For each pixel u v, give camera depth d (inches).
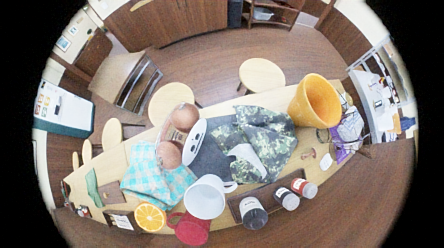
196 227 9.80
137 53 28.62
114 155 11.73
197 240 7.57
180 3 23.93
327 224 4.84
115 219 9.37
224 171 11.45
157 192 9.68
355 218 3.01
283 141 10.56
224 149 11.59
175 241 8.80
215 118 12.23
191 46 48.33
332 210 5.88
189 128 7.41
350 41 31.46
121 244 5.74
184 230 8.40
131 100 37.32
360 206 3.49
